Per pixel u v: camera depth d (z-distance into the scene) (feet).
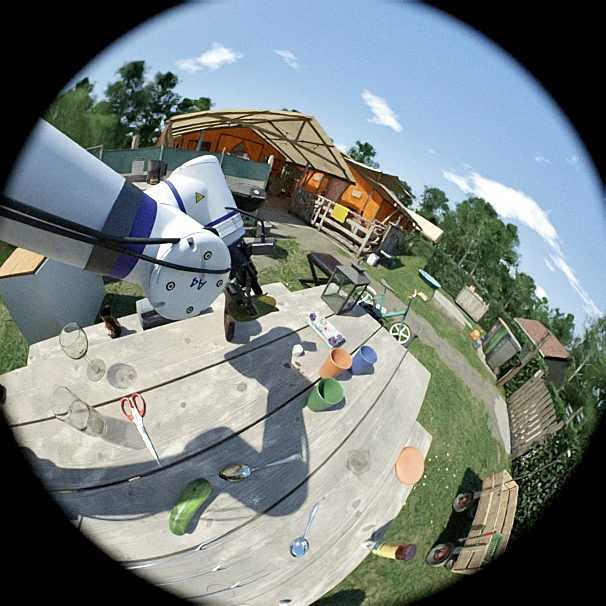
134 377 1.017
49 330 1.068
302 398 1.570
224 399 1.293
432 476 2.705
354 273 2.534
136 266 0.363
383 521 1.094
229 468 0.848
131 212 0.280
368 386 1.933
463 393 6.040
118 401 0.794
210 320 1.847
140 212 0.312
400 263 20.813
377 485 1.000
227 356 1.616
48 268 0.890
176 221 0.455
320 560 0.565
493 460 2.897
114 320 1.773
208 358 1.512
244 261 1.119
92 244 0.197
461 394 5.930
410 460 1.955
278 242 10.620
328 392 1.555
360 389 1.865
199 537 0.320
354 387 1.863
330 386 1.525
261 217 13.771
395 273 15.847
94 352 0.893
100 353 0.933
